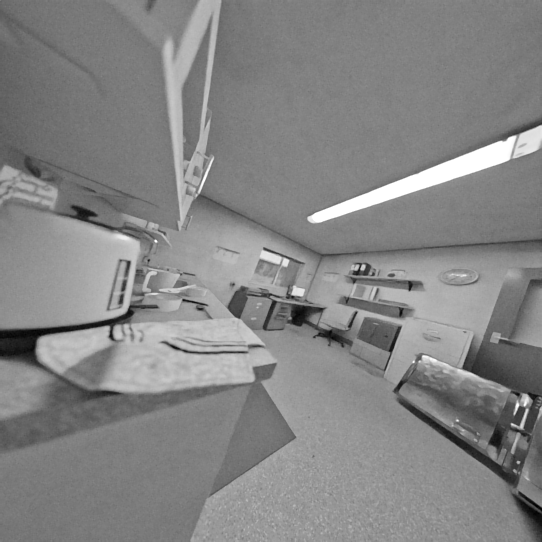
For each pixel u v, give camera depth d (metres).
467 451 0.908
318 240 2.790
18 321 0.151
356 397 1.192
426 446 0.880
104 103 0.168
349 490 0.600
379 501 0.586
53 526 0.123
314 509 0.526
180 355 0.186
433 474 0.731
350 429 0.884
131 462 0.147
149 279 0.471
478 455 0.896
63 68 0.140
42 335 0.164
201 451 0.192
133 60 0.125
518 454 0.970
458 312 1.719
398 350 1.591
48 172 0.221
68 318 0.176
